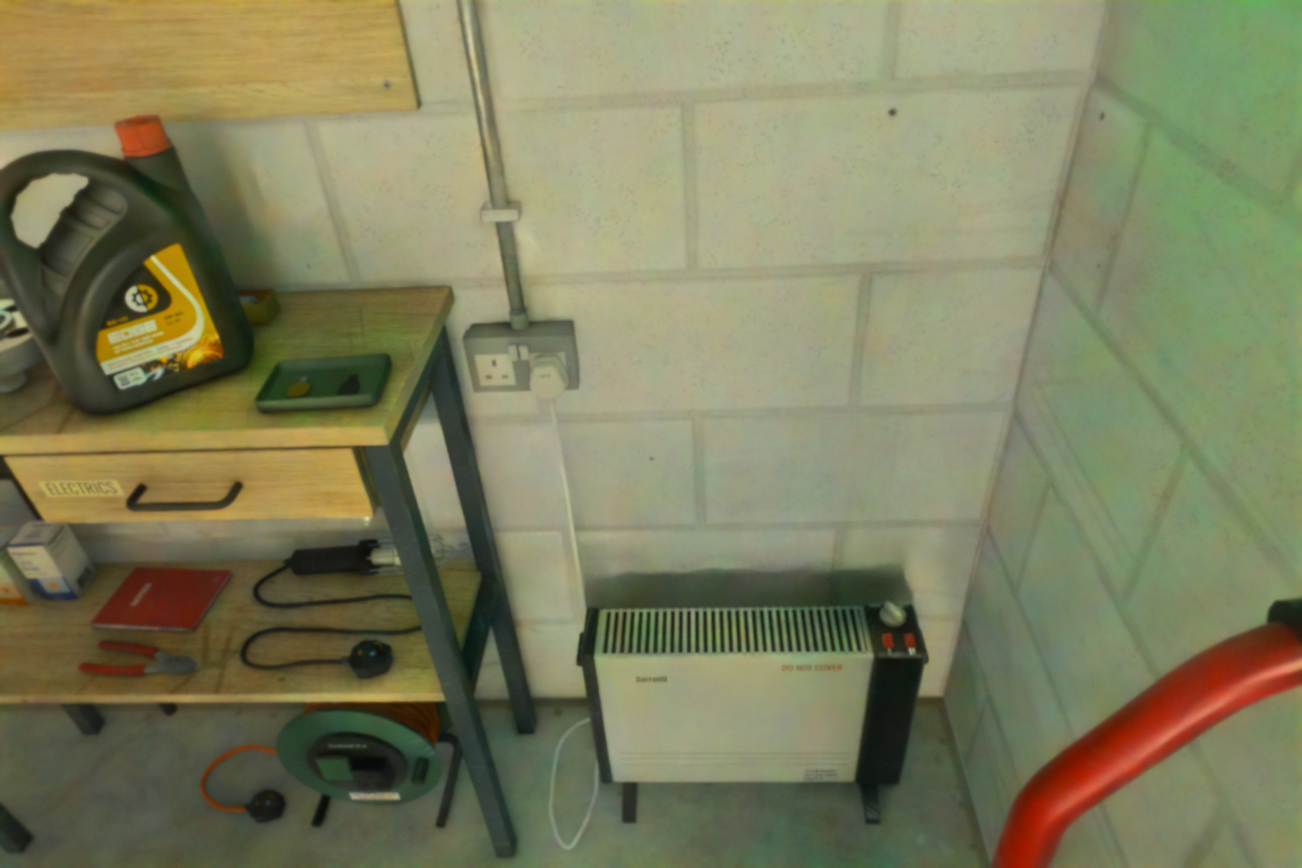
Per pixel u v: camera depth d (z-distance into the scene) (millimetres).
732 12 927
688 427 1263
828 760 1407
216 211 1086
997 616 1310
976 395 1210
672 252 1097
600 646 1283
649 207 1062
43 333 877
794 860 1392
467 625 1271
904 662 1247
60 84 980
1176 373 798
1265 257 668
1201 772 773
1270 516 670
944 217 1056
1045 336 1100
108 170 847
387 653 1191
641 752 1413
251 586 1349
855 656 1249
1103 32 924
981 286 1109
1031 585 1168
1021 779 1225
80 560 1354
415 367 980
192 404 934
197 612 1298
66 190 1076
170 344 918
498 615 1410
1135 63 858
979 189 1033
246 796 1540
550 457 1307
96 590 1362
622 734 1385
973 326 1145
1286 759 658
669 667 1278
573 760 1560
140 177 863
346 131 1019
